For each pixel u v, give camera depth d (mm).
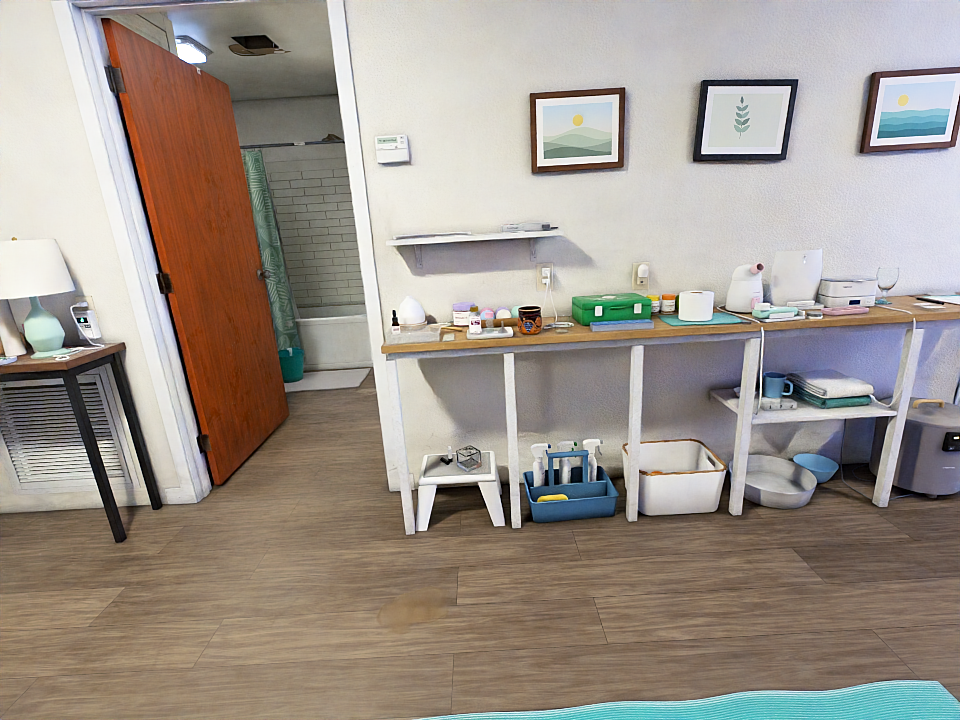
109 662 1417
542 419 2166
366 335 4255
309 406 3430
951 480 1896
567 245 1951
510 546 1818
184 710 1258
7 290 1683
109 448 2176
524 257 1962
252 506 2195
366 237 1919
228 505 2215
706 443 2211
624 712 1175
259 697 1281
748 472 2215
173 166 2147
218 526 2057
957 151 1869
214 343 2391
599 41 1747
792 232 1948
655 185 1890
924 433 1877
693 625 1422
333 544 1892
